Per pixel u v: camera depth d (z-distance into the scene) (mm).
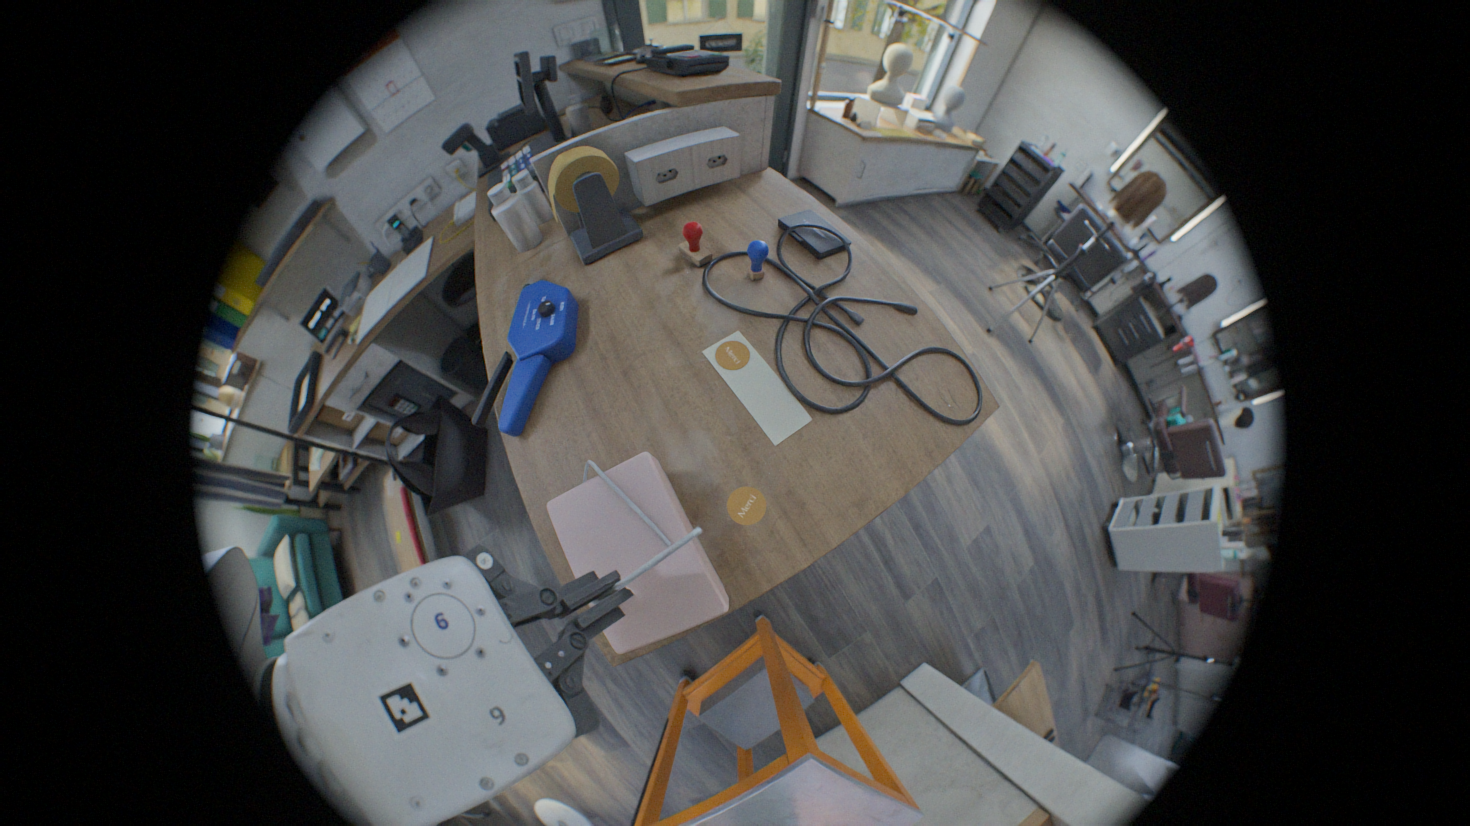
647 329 368
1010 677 986
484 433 1227
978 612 1092
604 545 238
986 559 1154
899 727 779
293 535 626
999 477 1247
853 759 738
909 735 711
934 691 834
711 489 325
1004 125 1223
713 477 328
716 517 319
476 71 323
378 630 51
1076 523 1185
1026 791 240
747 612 1111
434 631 69
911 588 1131
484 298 388
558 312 328
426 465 889
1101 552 1133
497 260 410
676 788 871
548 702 85
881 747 728
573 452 331
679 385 351
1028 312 1532
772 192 445
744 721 730
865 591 1131
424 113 331
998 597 1106
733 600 299
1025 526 1188
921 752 603
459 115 437
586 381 351
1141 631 933
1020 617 1072
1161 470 1284
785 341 367
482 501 1174
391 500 975
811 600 1124
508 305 382
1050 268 1724
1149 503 878
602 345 363
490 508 1169
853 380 357
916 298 394
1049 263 1744
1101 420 1361
